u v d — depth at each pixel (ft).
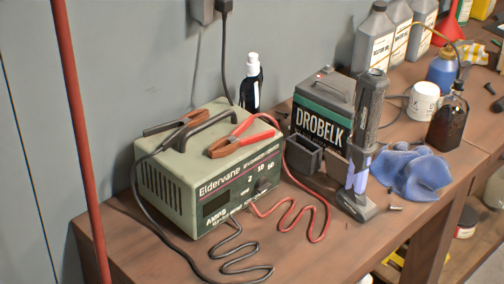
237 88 5.098
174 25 4.269
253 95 4.710
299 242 4.258
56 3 2.364
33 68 3.632
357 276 4.143
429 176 4.617
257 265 4.059
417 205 4.568
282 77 5.484
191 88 4.697
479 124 5.386
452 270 6.951
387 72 6.048
